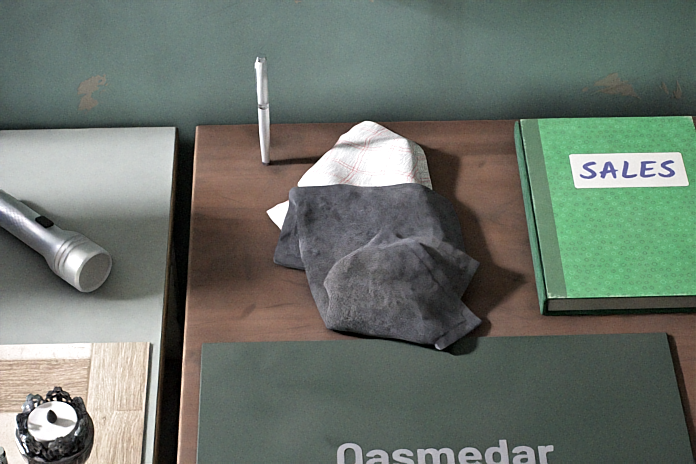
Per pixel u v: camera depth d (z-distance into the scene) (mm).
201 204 1600
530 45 1630
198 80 1648
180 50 1621
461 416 1407
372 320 1455
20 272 1534
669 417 1407
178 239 1805
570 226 1545
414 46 1626
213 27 1602
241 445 1384
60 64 1628
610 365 1449
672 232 1540
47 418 1210
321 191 1553
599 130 1643
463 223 1582
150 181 1623
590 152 1620
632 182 1589
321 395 1424
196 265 1541
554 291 1485
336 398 1421
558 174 1597
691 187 1584
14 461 1374
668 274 1501
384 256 1483
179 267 1836
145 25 1598
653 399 1421
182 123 1687
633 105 1689
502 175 1630
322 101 1673
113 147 1659
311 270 1513
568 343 1467
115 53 1621
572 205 1566
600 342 1468
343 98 1671
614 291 1485
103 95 1658
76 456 1210
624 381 1435
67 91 1653
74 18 1589
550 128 1645
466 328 1473
